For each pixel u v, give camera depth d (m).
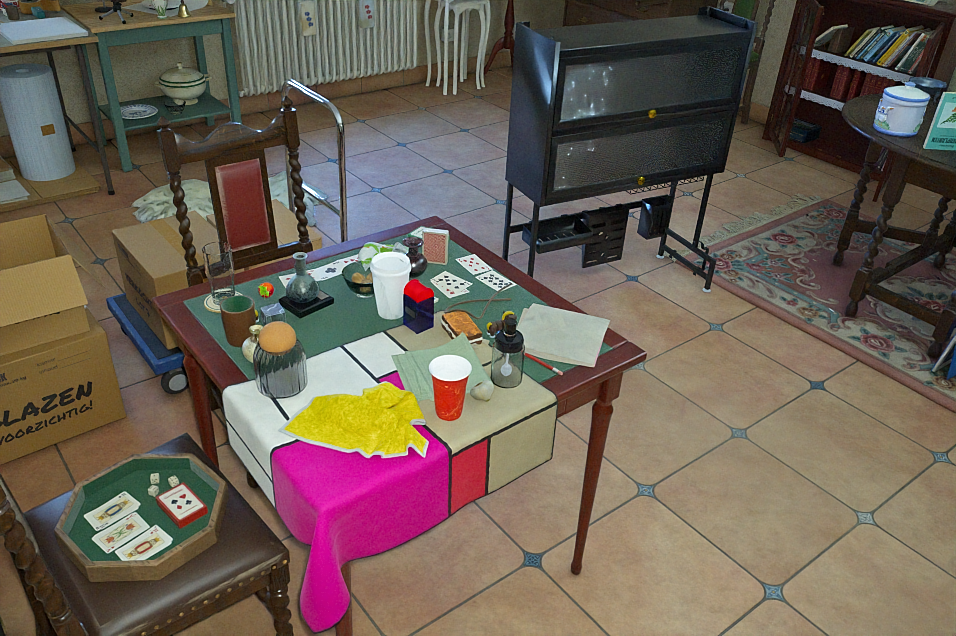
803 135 4.824
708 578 2.178
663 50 2.785
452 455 1.495
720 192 4.306
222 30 4.157
